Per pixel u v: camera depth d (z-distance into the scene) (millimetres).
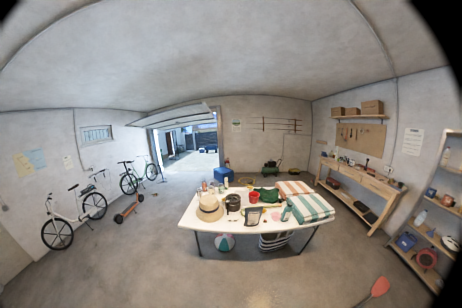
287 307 287
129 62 725
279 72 1301
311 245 827
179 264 910
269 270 738
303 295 326
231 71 1502
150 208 1975
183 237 1325
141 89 1617
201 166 4735
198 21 403
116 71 762
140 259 874
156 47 657
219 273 808
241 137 3252
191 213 863
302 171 3195
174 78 1565
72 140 977
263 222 686
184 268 864
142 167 3435
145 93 1864
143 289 511
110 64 571
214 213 782
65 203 770
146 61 854
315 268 526
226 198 869
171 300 474
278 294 447
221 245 1009
